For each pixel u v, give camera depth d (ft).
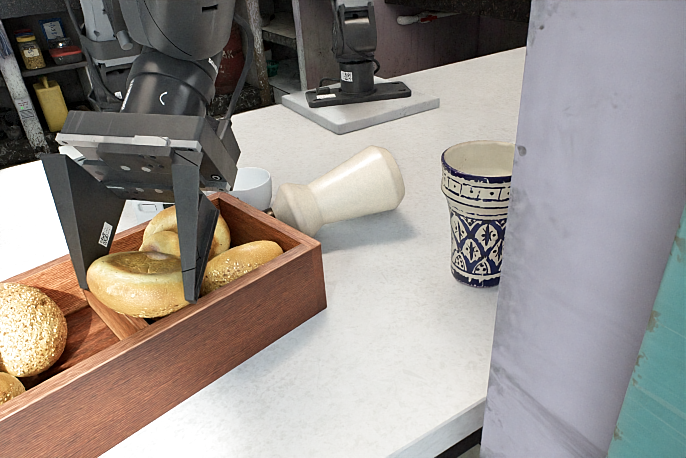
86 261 1.191
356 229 1.912
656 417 0.498
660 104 0.471
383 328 1.443
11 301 1.209
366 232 1.889
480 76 3.562
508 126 2.715
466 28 8.376
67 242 1.171
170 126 1.091
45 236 2.013
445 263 1.692
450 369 1.299
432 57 8.243
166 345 1.168
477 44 8.638
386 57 7.774
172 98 1.163
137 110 1.137
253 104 11.588
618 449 0.553
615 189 0.537
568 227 0.605
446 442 1.203
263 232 1.563
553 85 0.561
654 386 0.488
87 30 2.140
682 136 0.464
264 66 11.365
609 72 0.502
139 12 1.099
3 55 8.796
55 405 1.028
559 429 0.733
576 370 0.668
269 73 12.228
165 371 1.191
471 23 8.387
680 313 0.442
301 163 2.468
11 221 2.140
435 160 2.400
